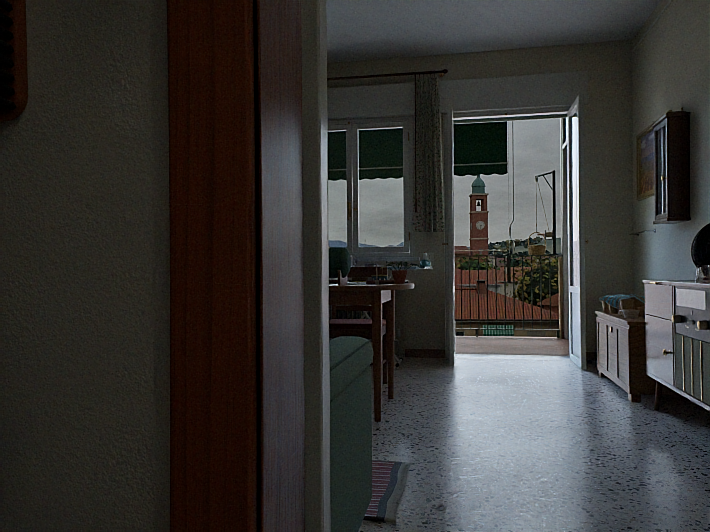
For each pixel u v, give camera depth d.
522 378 4.619
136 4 0.483
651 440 2.964
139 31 0.483
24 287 0.499
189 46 0.460
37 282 0.497
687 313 2.961
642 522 2.018
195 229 0.459
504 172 7.399
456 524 1.996
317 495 0.613
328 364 0.645
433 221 5.654
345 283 3.392
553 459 2.667
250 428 0.451
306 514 0.615
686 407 3.661
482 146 7.454
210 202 0.457
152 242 0.480
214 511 0.454
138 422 0.481
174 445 0.460
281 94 0.517
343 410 1.412
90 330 0.489
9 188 0.502
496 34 5.262
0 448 0.502
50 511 0.493
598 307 5.466
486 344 6.702
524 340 7.057
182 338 0.460
